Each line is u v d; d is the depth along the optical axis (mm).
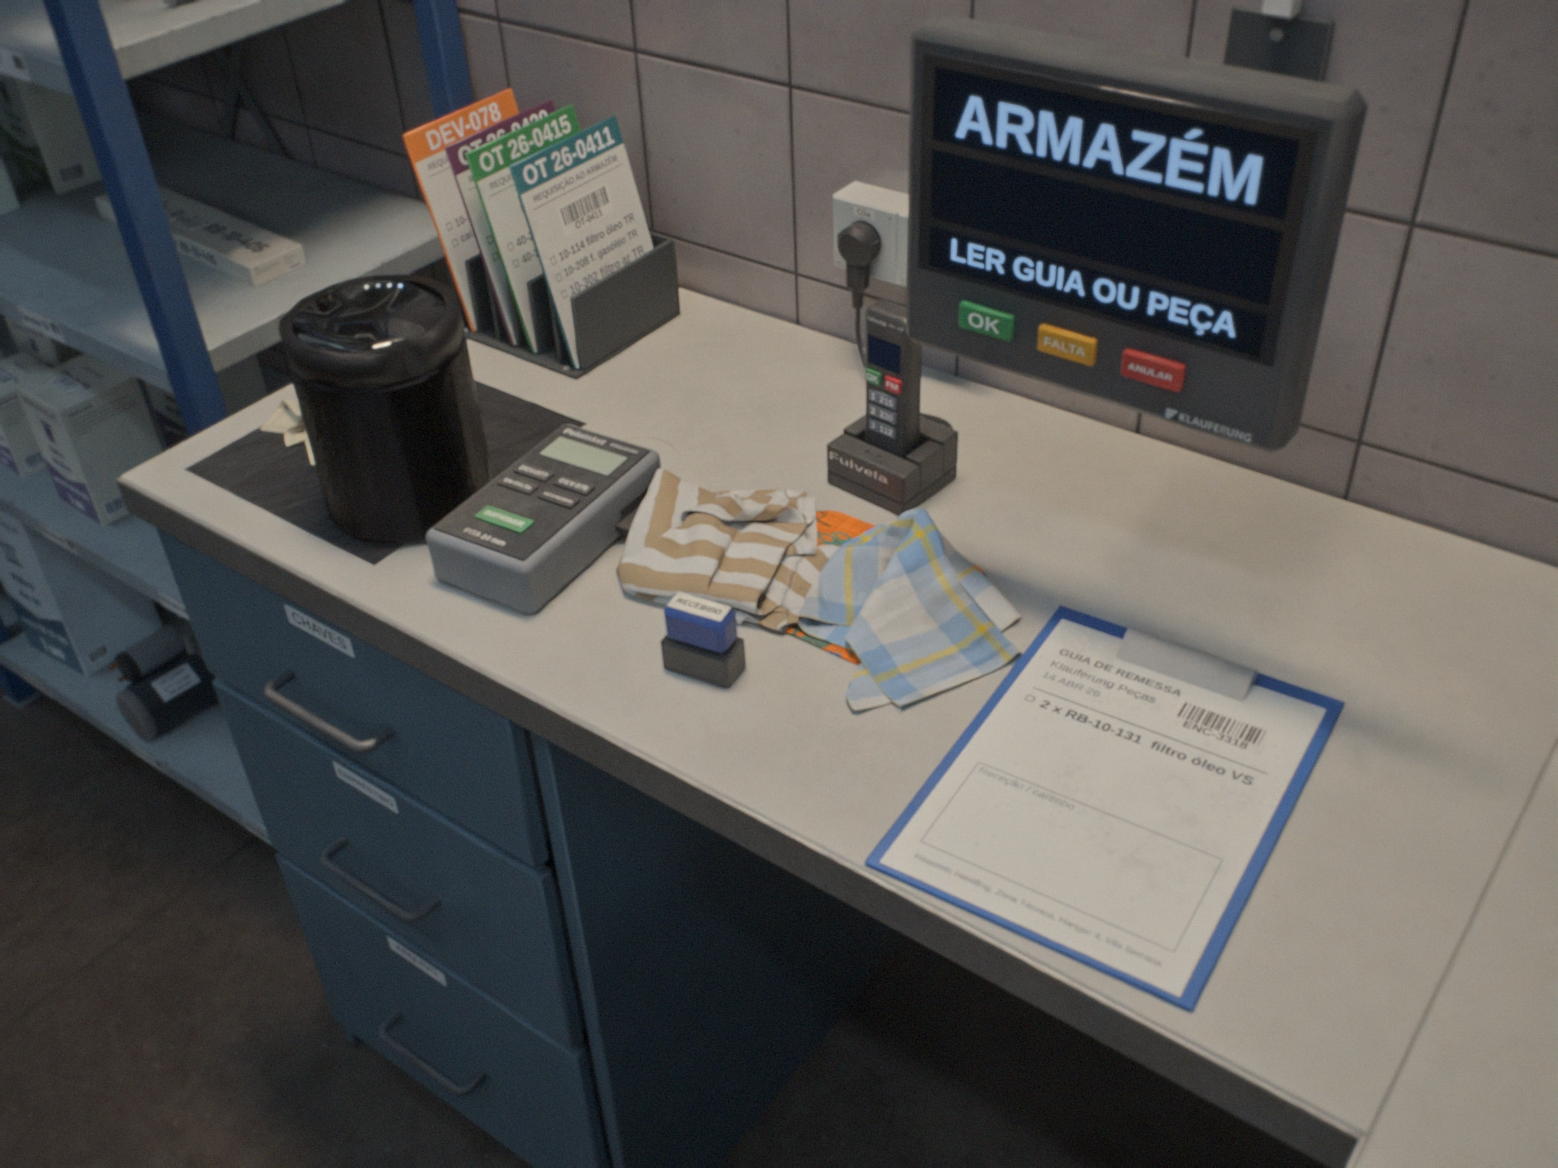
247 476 1416
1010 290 1056
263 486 1404
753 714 1133
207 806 2361
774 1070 1878
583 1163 1644
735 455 1415
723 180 1576
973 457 1396
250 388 2116
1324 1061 879
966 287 1079
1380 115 1136
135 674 2262
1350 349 1249
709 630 1128
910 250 1092
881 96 1400
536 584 1221
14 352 2413
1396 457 1274
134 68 1427
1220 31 1176
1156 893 976
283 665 1429
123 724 2327
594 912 1388
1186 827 1020
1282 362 958
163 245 1475
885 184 1450
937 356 1524
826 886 1041
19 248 1821
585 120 1654
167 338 1526
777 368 1541
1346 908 967
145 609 2472
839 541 1297
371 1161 1866
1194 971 928
